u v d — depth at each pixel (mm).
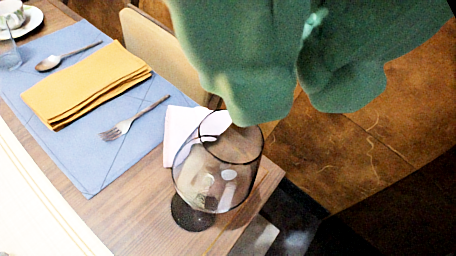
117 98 509
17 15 548
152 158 445
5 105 448
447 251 406
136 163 433
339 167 993
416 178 731
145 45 677
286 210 1248
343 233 939
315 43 57
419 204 630
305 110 948
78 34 610
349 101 54
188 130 434
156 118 498
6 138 408
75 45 583
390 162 823
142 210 387
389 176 855
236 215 412
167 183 422
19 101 458
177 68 644
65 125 445
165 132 458
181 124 427
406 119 707
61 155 411
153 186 414
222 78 51
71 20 645
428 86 612
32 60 528
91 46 584
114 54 557
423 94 633
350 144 898
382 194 874
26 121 435
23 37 572
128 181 411
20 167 384
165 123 471
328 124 915
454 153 607
